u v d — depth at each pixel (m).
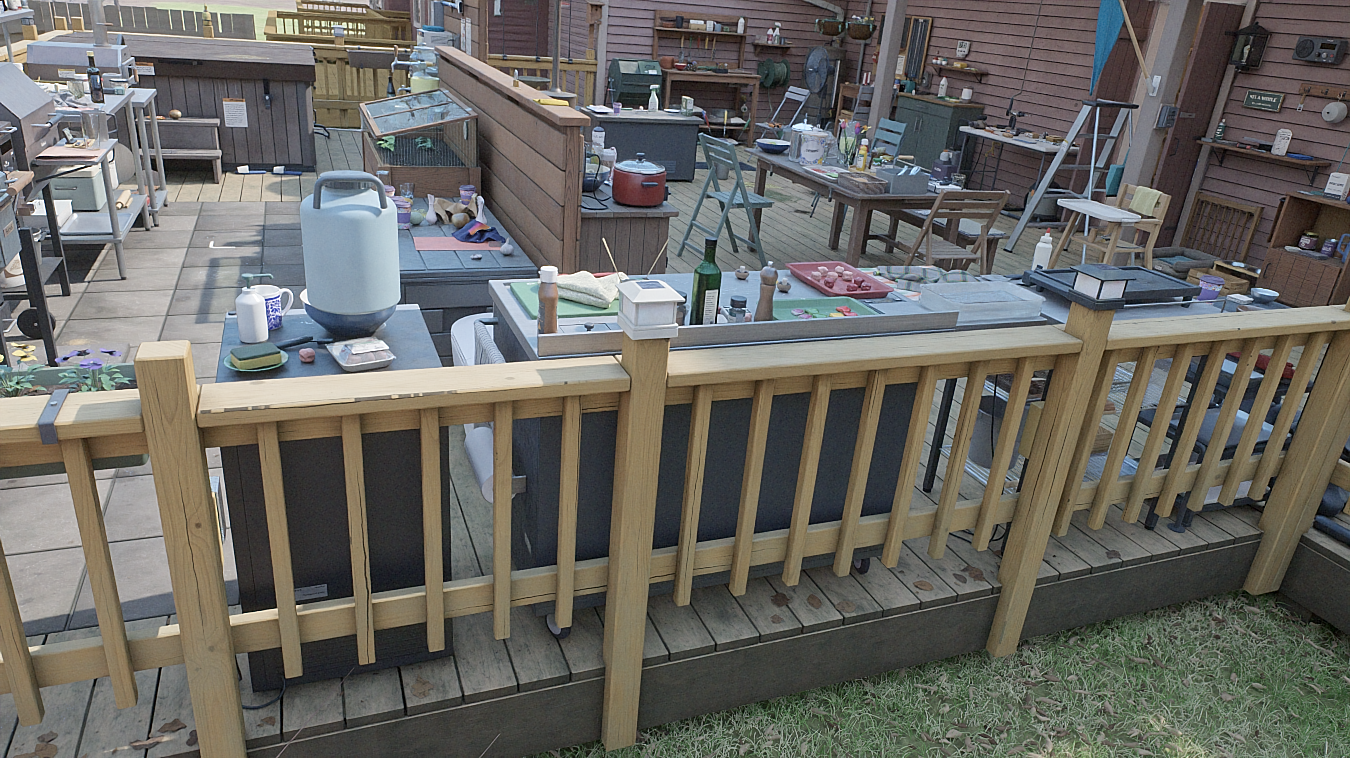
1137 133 6.233
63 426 1.678
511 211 4.544
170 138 7.279
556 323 2.218
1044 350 2.564
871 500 2.774
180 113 7.312
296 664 2.124
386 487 2.176
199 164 7.611
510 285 2.637
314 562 2.185
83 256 5.365
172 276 5.164
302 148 7.906
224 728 2.063
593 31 10.892
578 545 2.428
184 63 7.253
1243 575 3.558
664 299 2.022
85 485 1.783
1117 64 7.759
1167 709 3.046
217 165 7.304
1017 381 2.668
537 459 2.294
